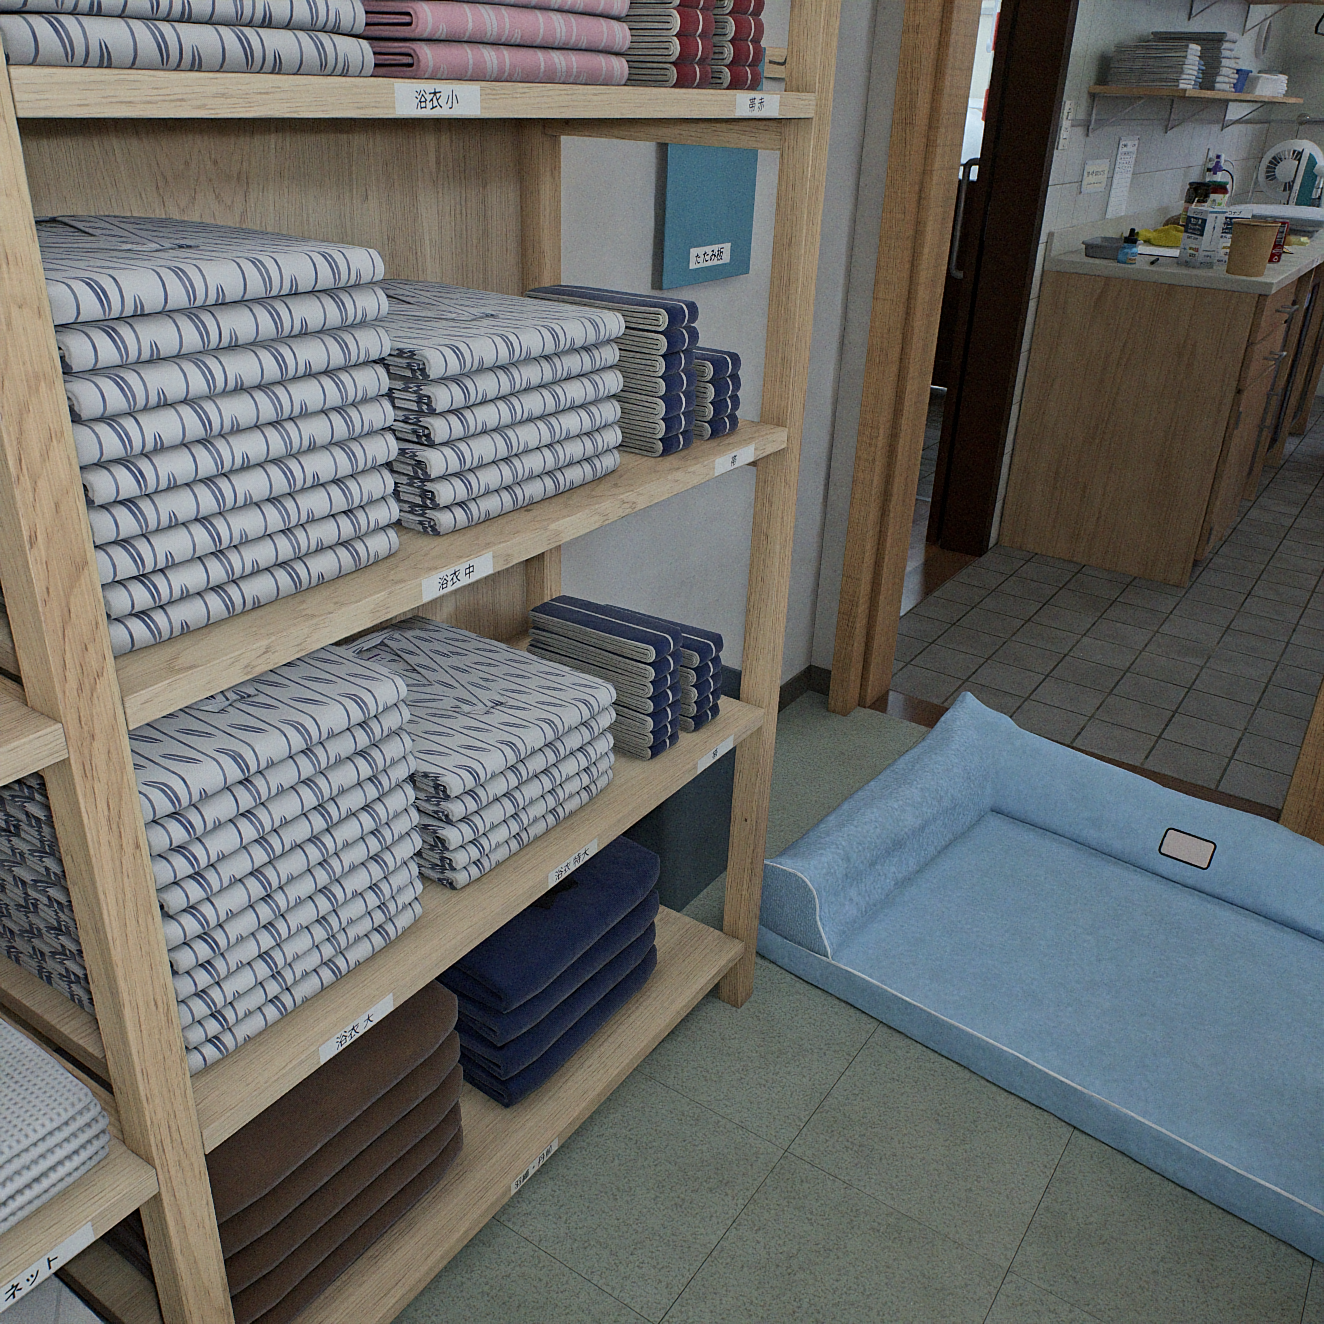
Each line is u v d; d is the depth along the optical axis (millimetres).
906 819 2008
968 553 3640
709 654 1488
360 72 833
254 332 815
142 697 769
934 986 1767
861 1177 1543
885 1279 1412
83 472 748
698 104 1095
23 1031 1045
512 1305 1364
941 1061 1733
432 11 867
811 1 1235
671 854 1923
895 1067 1719
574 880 1546
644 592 2061
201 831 895
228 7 737
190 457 796
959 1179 1546
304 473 878
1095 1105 1597
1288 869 1935
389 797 1069
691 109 1088
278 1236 1134
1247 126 5193
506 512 1101
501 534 1054
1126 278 3266
